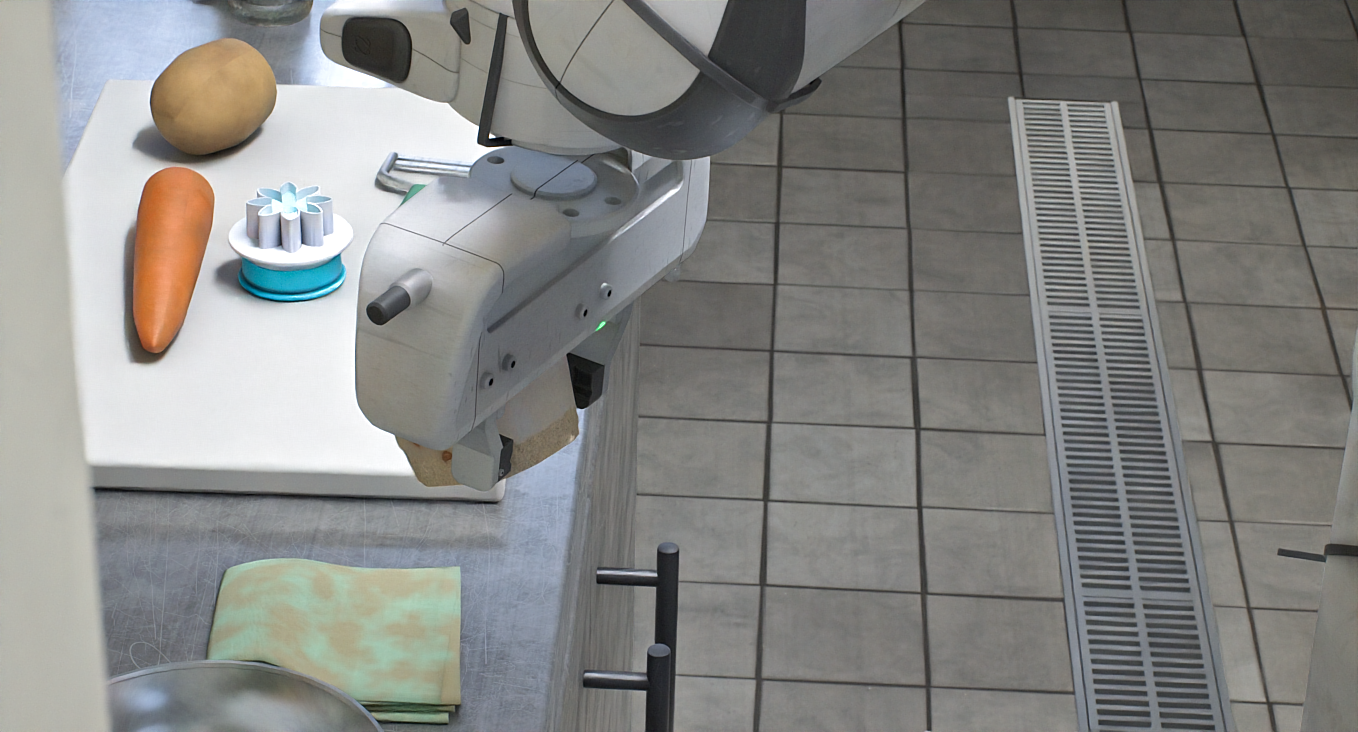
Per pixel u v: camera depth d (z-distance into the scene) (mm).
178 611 1381
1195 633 2893
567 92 943
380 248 1062
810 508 3070
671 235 1193
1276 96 3974
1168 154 3815
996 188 3717
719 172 3736
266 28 1957
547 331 1119
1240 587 2964
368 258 1062
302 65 1908
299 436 1482
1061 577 2974
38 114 270
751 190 3695
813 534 3028
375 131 1785
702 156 957
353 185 1723
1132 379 3315
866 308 3441
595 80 932
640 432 3191
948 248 3574
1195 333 3412
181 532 1438
